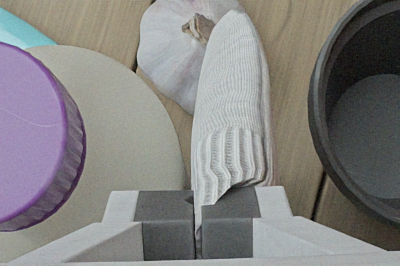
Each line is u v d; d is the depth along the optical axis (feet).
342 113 1.127
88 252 0.340
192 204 0.414
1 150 0.434
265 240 0.370
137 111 0.609
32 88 0.440
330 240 0.340
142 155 0.593
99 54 0.655
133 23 1.166
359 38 0.961
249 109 0.494
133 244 0.373
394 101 1.129
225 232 0.381
